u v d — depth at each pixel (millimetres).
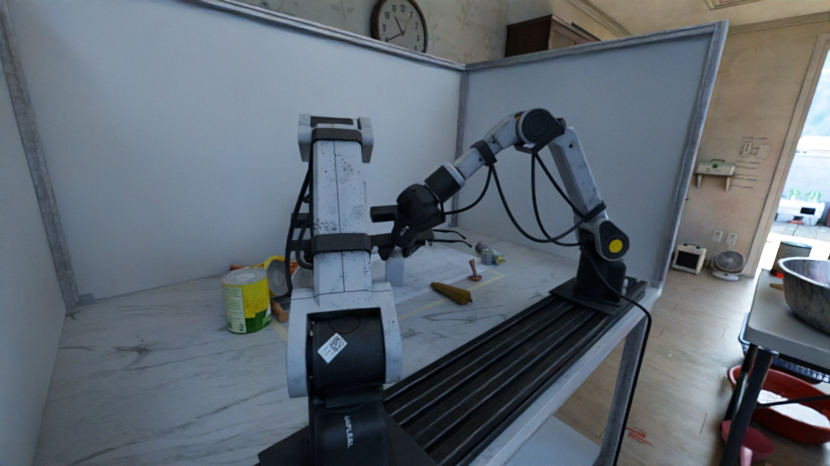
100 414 420
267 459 322
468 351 516
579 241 712
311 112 914
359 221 331
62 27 586
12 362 355
